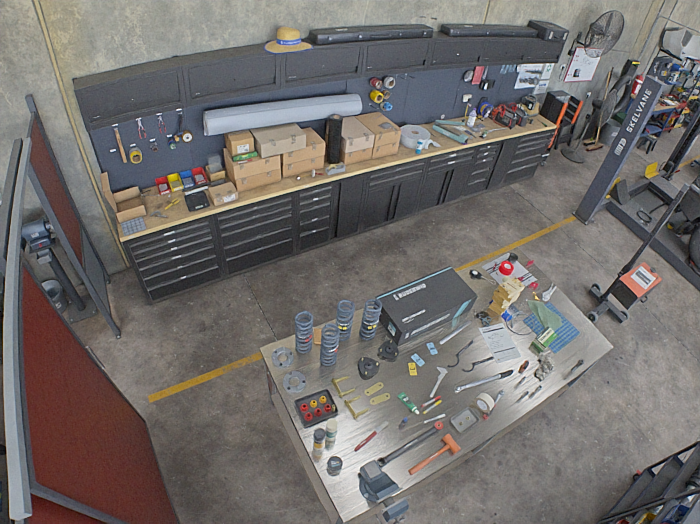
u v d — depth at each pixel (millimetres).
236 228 3634
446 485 2826
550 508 2708
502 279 3154
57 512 1055
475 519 2649
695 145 8258
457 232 4855
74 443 1364
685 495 1797
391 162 4086
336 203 4139
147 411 2977
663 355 3808
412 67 3793
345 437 2217
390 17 3563
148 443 2666
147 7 2473
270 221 3802
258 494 2661
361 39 3322
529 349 2746
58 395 1409
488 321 2880
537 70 5130
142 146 3173
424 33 3598
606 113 5652
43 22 2150
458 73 4471
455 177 4881
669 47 6159
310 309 3864
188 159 3504
